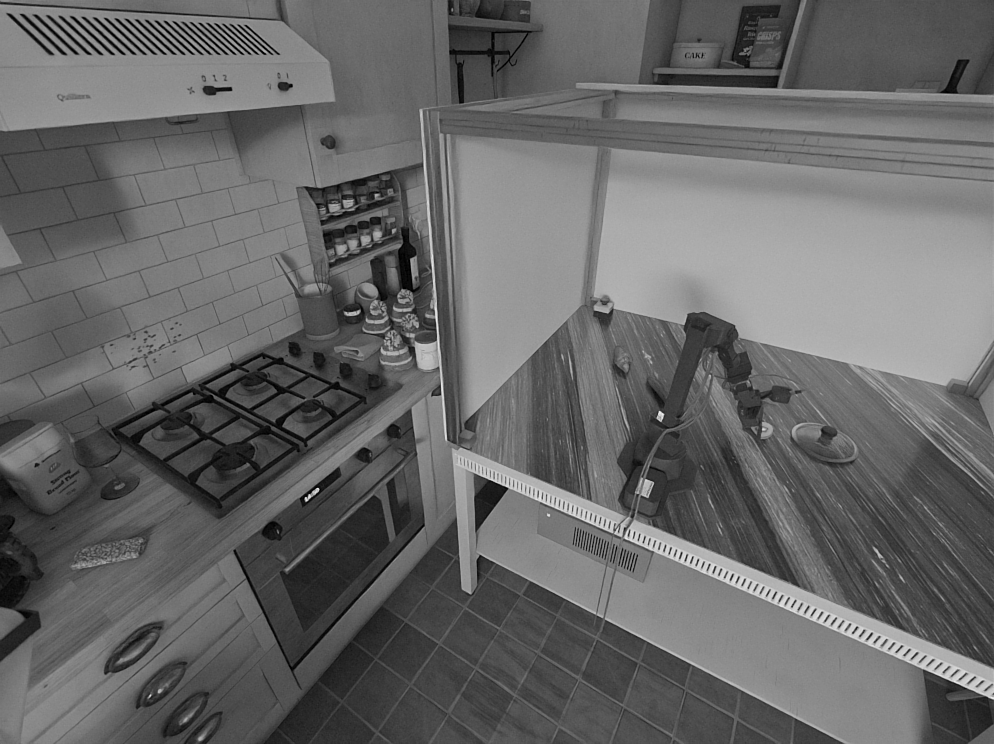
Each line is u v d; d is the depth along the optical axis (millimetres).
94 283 1178
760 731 1485
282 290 1636
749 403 1385
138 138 1169
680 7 2240
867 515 1201
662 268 1976
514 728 1489
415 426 1543
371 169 1401
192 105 841
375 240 1876
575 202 1789
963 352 1602
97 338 1217
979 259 1472
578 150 1679
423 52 1450
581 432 1461
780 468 1337
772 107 1548
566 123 823
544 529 1775
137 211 1211
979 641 944
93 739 921
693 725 1497
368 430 1284
